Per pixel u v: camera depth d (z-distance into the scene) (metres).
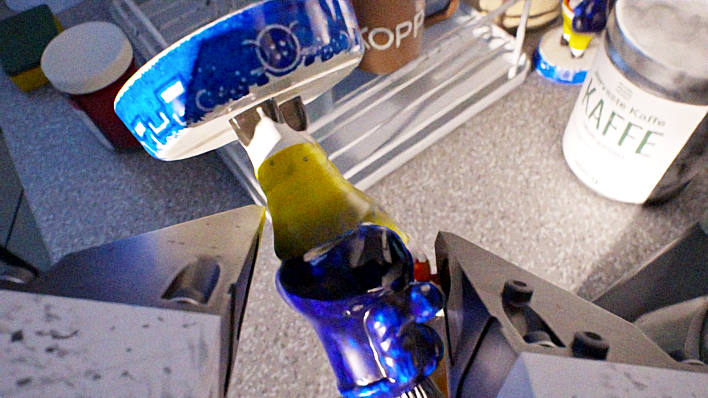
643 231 0.440
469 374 0.111
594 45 0.529
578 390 0.082
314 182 0.131
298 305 0.130
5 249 1.176
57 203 0.510
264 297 0.441
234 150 0.484
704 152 0.393
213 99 0.116
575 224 0.449
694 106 0.346
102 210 0.501
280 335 0.423
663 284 0.370
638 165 0.408
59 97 0.585
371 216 0.133
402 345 0.129
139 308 0.081
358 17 0.455
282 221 0.132
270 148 0.131
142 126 0.126
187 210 0.492
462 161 0.492
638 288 0.370
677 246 0.383
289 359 0.412
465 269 0.123
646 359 0.094
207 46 0.113
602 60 0.383
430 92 0.497
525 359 0.085
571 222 0.450
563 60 0.523
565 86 0.526
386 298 0.129
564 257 0.434
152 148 0.131
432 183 0.483
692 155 0.391
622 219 0.447
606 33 0.380
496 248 0.444
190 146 0.142
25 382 0.069
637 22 0.355
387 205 0.475
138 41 0.612
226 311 0.089
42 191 0.520
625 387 0.084
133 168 0.524
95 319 0.078
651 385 0.086
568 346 0.094
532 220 0.454
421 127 0.478
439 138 0.503
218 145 0.165
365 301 0.127
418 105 0.526
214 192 0.500
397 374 0.131
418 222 0.463
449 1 0.499
